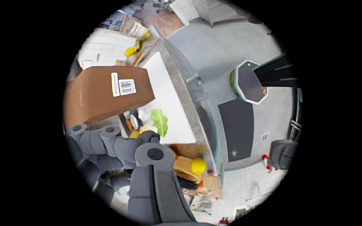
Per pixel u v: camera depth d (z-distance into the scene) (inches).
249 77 18.14
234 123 35.58
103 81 2.97
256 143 29.14
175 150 11.45
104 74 2.92
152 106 9.86
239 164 39.17
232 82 26.84
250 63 15.34
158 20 26.99
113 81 3.98
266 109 21.98
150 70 8.18
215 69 32.05
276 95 14.54
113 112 4.54
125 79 5.21
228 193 19.24
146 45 7.63
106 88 3.37
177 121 8.62
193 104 7.65
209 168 9.54
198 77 10.14
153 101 9.47
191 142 9.29
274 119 18.29
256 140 29.01
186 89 7.44
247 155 34.07
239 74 20.18
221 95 35.24
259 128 26.91
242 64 17.76
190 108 7.88
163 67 7.25
